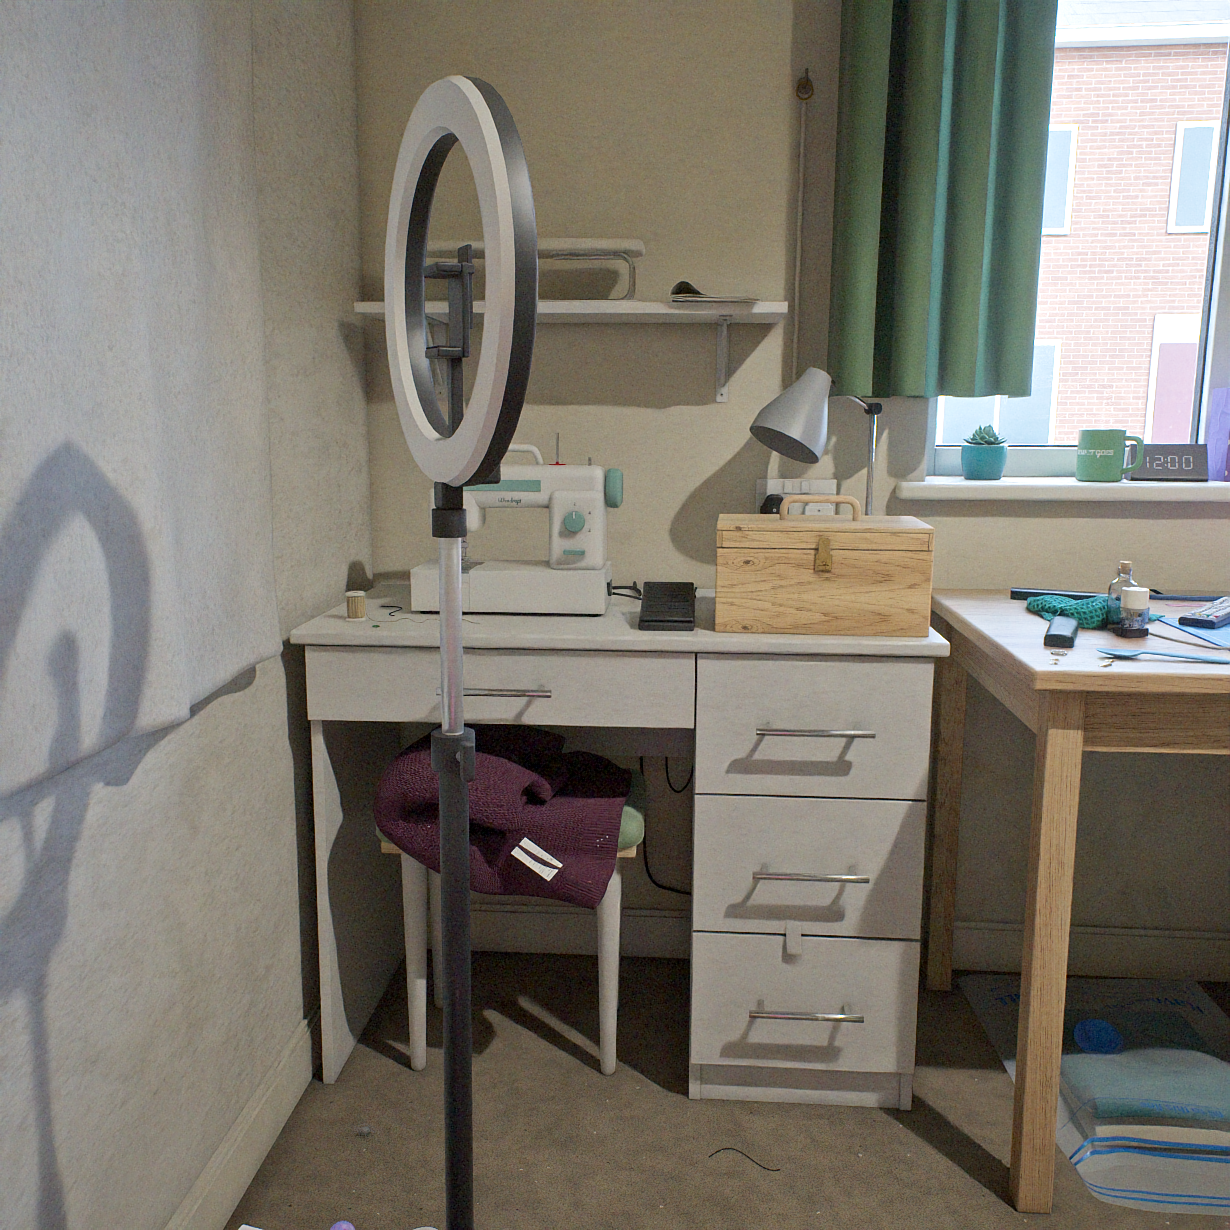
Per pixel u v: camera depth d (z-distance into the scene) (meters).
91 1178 1.209
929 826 2.144
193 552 1.318
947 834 2.101
